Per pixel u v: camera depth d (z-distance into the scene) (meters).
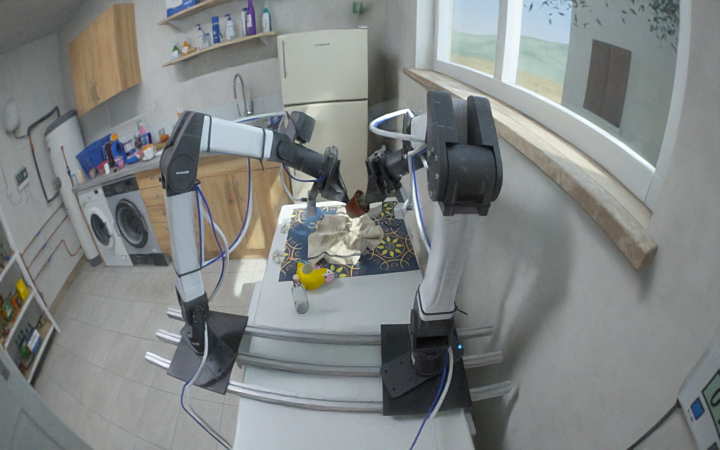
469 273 0.764
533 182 0.444
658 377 0.133
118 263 1.828
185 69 1.670
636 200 0.243
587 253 0.304
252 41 1.709
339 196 0.692
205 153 1.483
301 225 0.939
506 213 0.552
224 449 0.958
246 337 0.602
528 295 0.468
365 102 1.477
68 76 1.179
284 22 1.685
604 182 0.279
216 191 1.666
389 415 0.439
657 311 0.156
